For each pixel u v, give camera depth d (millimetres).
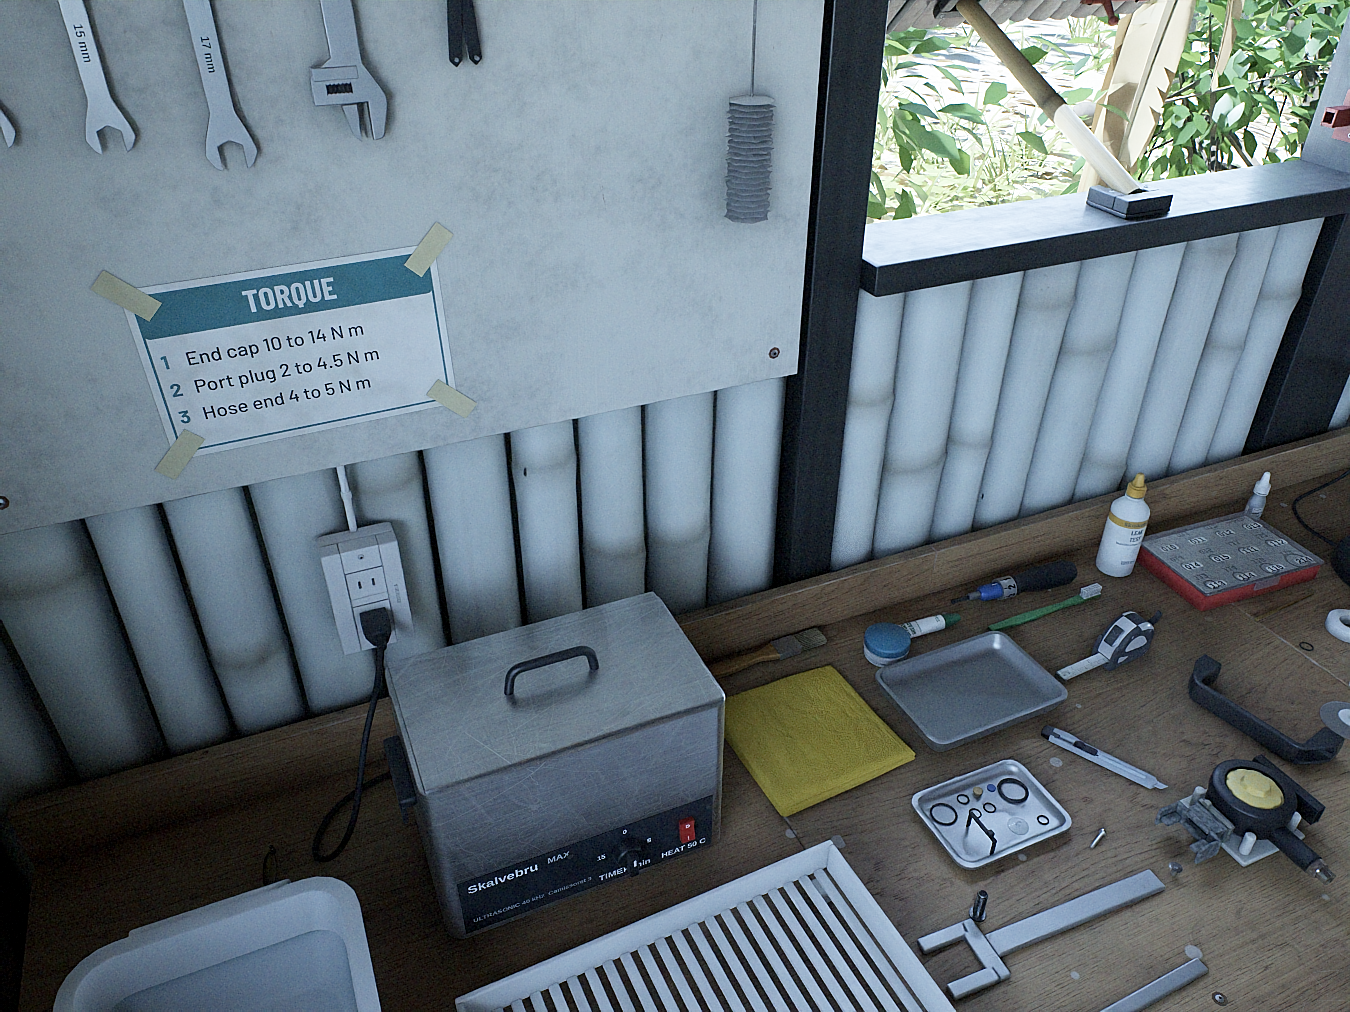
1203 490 1472
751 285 993
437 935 922
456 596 1086
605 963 877
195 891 960
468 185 833
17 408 780
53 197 719
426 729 851
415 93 781
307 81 747
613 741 849
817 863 952
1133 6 1529
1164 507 1454
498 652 931
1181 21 2919
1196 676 1168
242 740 1026
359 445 911
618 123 858
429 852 867
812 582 1244
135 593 924
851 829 1021
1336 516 1491
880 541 1330
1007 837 1008
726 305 993
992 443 1327
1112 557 1353
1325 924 932
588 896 956
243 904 801
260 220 782
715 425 1188
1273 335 1415
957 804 1042
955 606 1316
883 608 1312
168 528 987
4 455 793
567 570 1115
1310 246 1349
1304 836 1008
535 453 1024
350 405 887
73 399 793
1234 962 901
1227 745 1116
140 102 712
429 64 775
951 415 1276
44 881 968
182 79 715
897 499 1285
